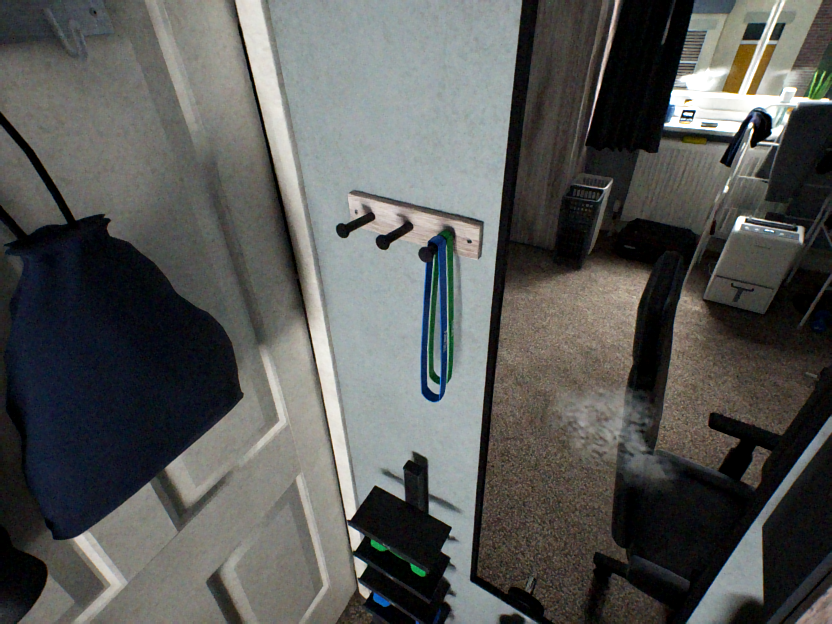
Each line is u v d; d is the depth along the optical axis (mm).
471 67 571
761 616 818
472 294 754
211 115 703
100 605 801
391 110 654
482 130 604
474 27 548
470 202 667
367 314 914
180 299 632
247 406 949
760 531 727
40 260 495
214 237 773
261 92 736
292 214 846
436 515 1197
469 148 625
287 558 1262
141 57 612
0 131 519
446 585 1236
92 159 594
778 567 627
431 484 1132
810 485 607
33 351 514
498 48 546
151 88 630
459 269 740
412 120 645
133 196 644
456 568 1290
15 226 488
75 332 528
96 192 607
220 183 745
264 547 1154
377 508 1119
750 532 737
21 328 501
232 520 1012
